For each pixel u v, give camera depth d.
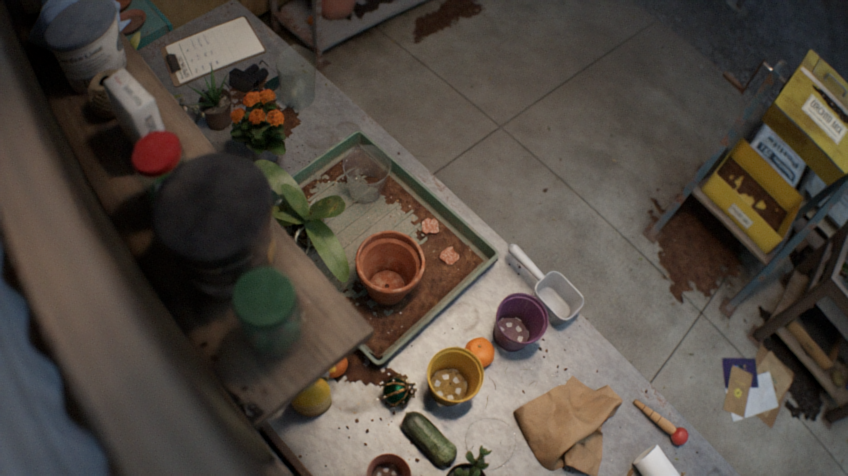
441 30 3.101
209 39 1.697
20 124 0.261
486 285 1.382
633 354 2.266
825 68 1.704
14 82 0.276
